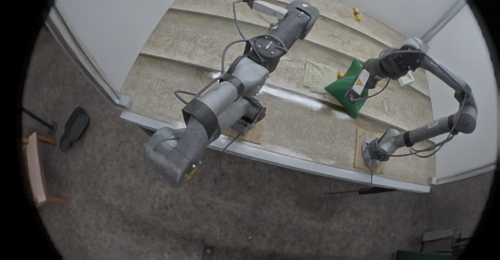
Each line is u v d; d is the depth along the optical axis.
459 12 0.668
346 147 0.763
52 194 0.997
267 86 0.787
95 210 1.078
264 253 1.215
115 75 0.624
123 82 0.695
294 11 0.492
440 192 1.587
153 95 0.703
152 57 0.749
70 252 0.883
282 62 0.833
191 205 1.244
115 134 1.284
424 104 0.935
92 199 1.098
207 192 1.289
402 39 1.083
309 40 0.900
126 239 1.071
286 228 1.292
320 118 0.782
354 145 0.772
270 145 0.718
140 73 0.720
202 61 0.777
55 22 0.235
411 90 0.942
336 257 1.264
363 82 0.586
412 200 1.503
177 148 0.280
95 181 1.146
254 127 0.720
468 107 0.324
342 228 1.343
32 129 1.086
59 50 1.376
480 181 1.802
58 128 1.176
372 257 1.291
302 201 1.368
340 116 0.801
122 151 1.259
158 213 1.184
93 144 1.222
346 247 1.298
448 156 0.746
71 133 1.192
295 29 0.477
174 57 0.764
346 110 0.815
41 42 1.349
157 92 0.709
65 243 0.896
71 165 1.126
